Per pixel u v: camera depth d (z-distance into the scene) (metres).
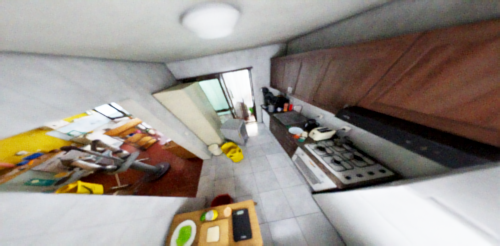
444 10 0.517
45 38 0.408
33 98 0.484
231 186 1.705
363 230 0.752
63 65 0.608
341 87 0.839
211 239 0.782
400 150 0.828
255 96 2.470
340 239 1.070
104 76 0.795
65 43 0.475
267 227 1.226
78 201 0.512
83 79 0.673
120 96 0.861
